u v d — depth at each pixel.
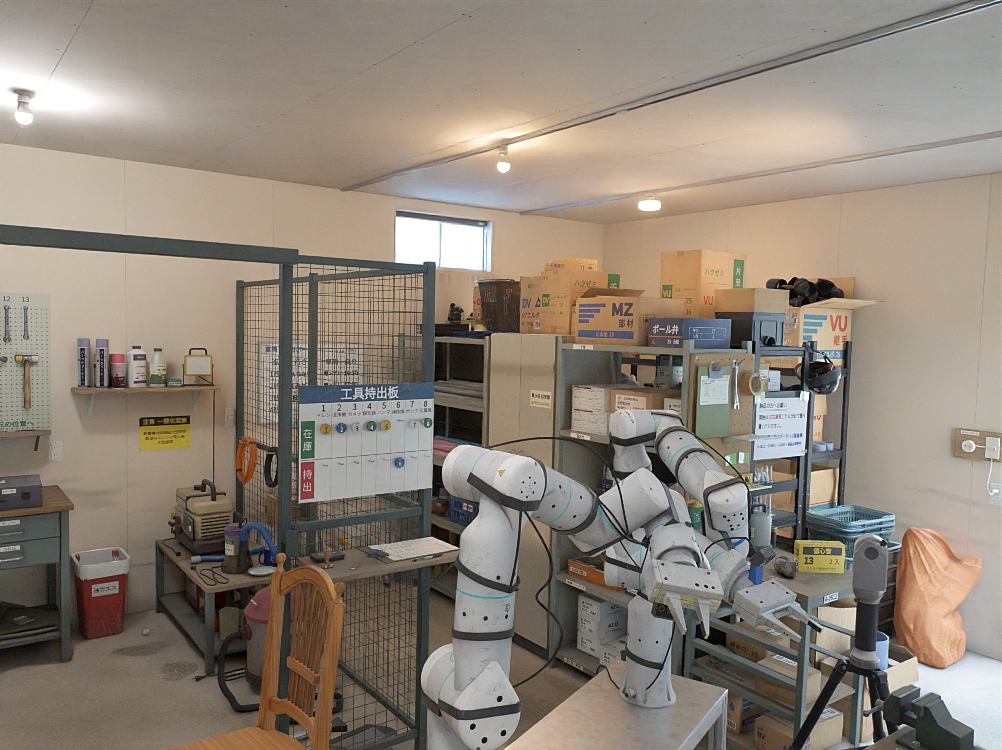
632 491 1.626
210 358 4.986
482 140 4.027
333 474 3.042
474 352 5.704
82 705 3.776
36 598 4.645
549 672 4.245
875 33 2.459
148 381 4.924
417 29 2.542
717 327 3.703
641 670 2.187
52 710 3.723
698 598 1.498
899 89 3.047
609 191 5.419
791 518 4.039
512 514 1.345
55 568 4.638
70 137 4.215
